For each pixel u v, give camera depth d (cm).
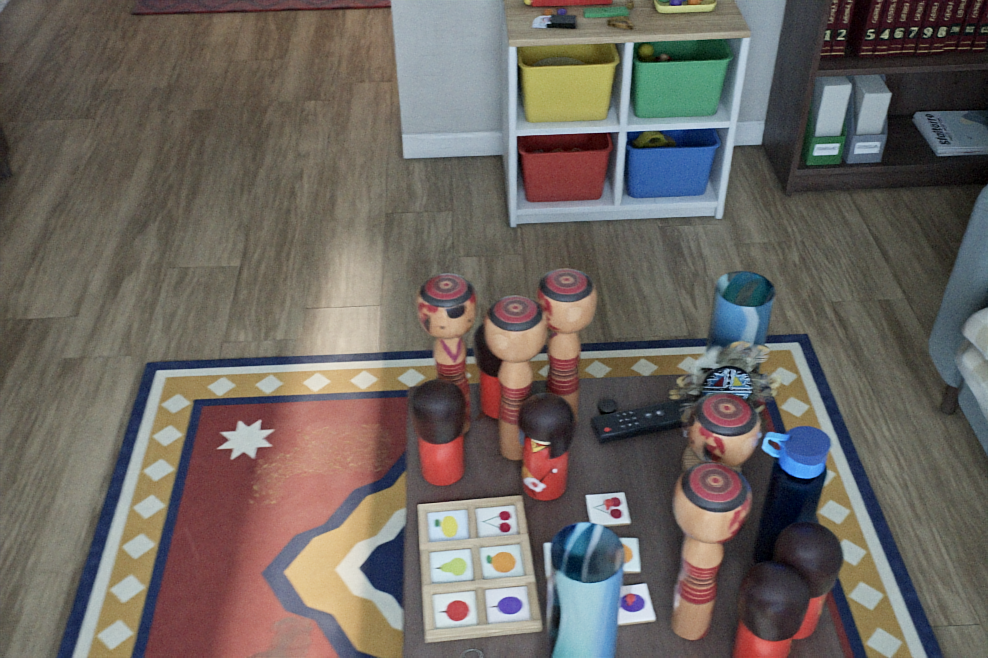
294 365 250.9
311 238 291.0
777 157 309.5
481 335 166.8
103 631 196.6
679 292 271.0
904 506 217.2
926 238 287.1
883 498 218.8
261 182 312.8
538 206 291.2
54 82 361.2
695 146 281.6
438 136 318.0
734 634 144.8
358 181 312.6
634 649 143.2
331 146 327.9
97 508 219.6
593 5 271.4
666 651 143.0
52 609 201.2
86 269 281.6
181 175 316.1
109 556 209.4
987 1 275.0
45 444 233.6
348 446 230.7
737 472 128.6
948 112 315.6
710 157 284.5
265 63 370.6
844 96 287.5
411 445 172.1
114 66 369.8
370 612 198.6
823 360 250.8
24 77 364.1
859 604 198.7
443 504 161.2
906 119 317.9
